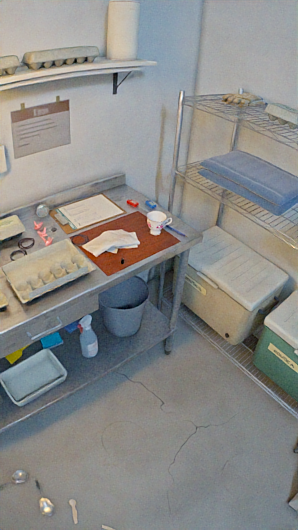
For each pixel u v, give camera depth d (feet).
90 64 3.655
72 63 3.667
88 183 5.585
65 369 5.231
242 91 5.061
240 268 5.709
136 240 4.669
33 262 4.256
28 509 4.129
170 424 5.626
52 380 5.255
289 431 5.438
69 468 4.834
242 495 4.510
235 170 4.611
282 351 4.826
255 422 5.637
